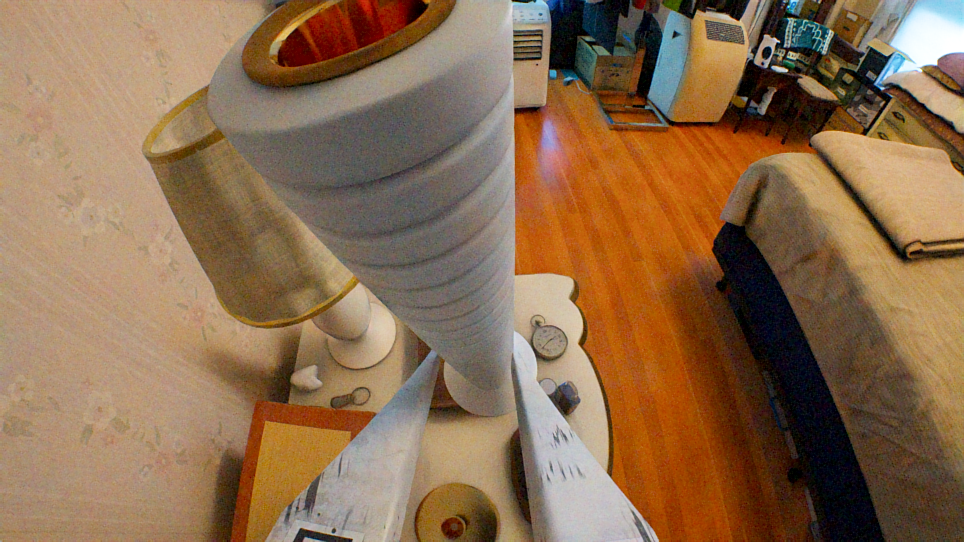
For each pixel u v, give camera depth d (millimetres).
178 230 324
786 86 1772
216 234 201
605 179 1824
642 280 1446
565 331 487
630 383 1194
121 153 236
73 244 186
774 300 979
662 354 1249
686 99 1916
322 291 265
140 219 265
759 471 948
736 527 852
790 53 1834
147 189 274
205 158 167
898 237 638
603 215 1670
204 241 204
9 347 127
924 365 473
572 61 2603
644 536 65
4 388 119
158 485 233
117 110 224
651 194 1752
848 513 594
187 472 276
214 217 193
